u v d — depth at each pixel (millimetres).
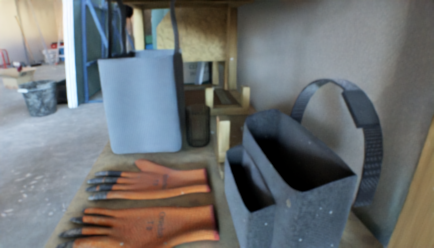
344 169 262
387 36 338
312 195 231
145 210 399
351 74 433
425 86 283
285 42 723
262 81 965
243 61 1244
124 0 738
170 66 550
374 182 256
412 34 295
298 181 383
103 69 530
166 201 436
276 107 831
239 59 1328
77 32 1800
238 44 1330
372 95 381
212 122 774
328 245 260
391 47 333
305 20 590
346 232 351
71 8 1657
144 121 585
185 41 1332
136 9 1104
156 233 354
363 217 407
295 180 393
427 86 280
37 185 908
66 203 815
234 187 348
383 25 344
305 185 359
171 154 610
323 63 527
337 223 249
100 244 322
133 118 580
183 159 586
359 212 418
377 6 351
